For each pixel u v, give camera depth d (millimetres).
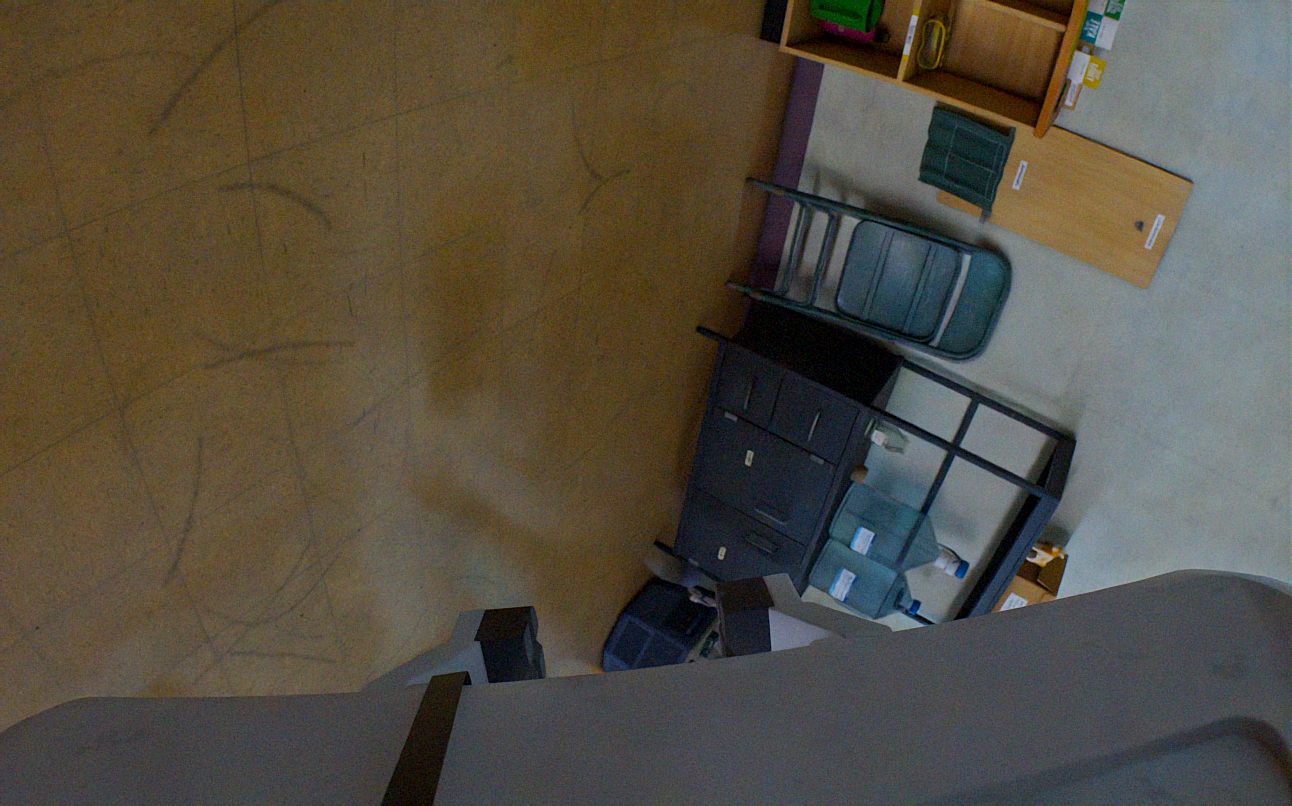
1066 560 2724
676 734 89
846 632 122
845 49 2361
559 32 1577
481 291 1770
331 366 1476
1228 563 2454
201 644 1468
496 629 145
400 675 128
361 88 1237
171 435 1217
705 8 1998
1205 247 2093
